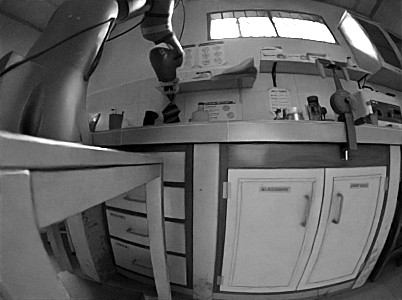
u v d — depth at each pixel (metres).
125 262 0.646
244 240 0.512
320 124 0.421
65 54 0.171
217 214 0.546
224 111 1.086
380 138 0.344
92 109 1.443
